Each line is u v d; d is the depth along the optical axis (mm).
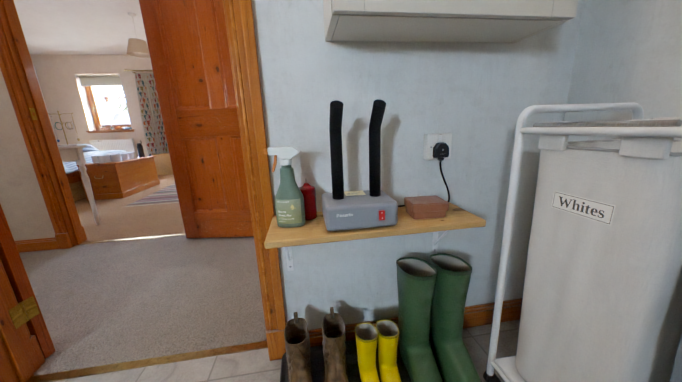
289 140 800
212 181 1960
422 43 794
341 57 767
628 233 457
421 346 796
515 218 1001
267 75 748
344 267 934
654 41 683
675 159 397
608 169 479
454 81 838
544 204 617
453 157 900
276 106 771
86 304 1312
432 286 743
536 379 686
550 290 623
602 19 794
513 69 859
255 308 1236
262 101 757
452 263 871
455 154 898
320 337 967
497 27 690
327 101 790
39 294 1411
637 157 430
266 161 784
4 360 854
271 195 812
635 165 441
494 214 981
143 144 5561
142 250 1899
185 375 908
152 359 974
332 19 600
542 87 891
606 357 515
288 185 706
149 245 1980
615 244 479
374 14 586
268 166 790
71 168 3309
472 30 706
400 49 788
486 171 933
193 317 1191
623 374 495
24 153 1810
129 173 3660
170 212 2786
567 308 581
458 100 855
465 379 742
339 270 933
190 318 1186
